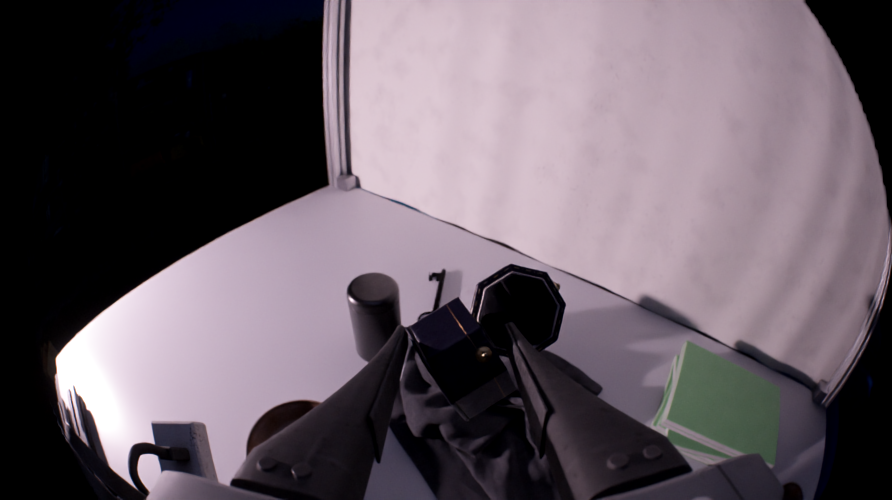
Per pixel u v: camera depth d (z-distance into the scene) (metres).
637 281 0.612
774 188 0.379
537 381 0.101
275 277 0.623
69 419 0.188
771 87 0.306
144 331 0.453
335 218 0.816
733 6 0.276
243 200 2.773
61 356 0.296
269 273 0.631
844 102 0.181
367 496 0.325
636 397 0.452
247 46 7.344
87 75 5.413
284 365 0.463
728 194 0.437
